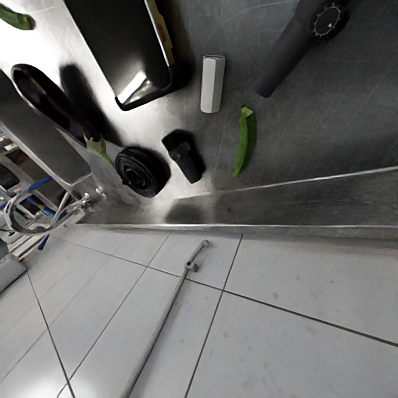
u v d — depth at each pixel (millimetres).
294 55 161
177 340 222
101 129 421
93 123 419
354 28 153
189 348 207
